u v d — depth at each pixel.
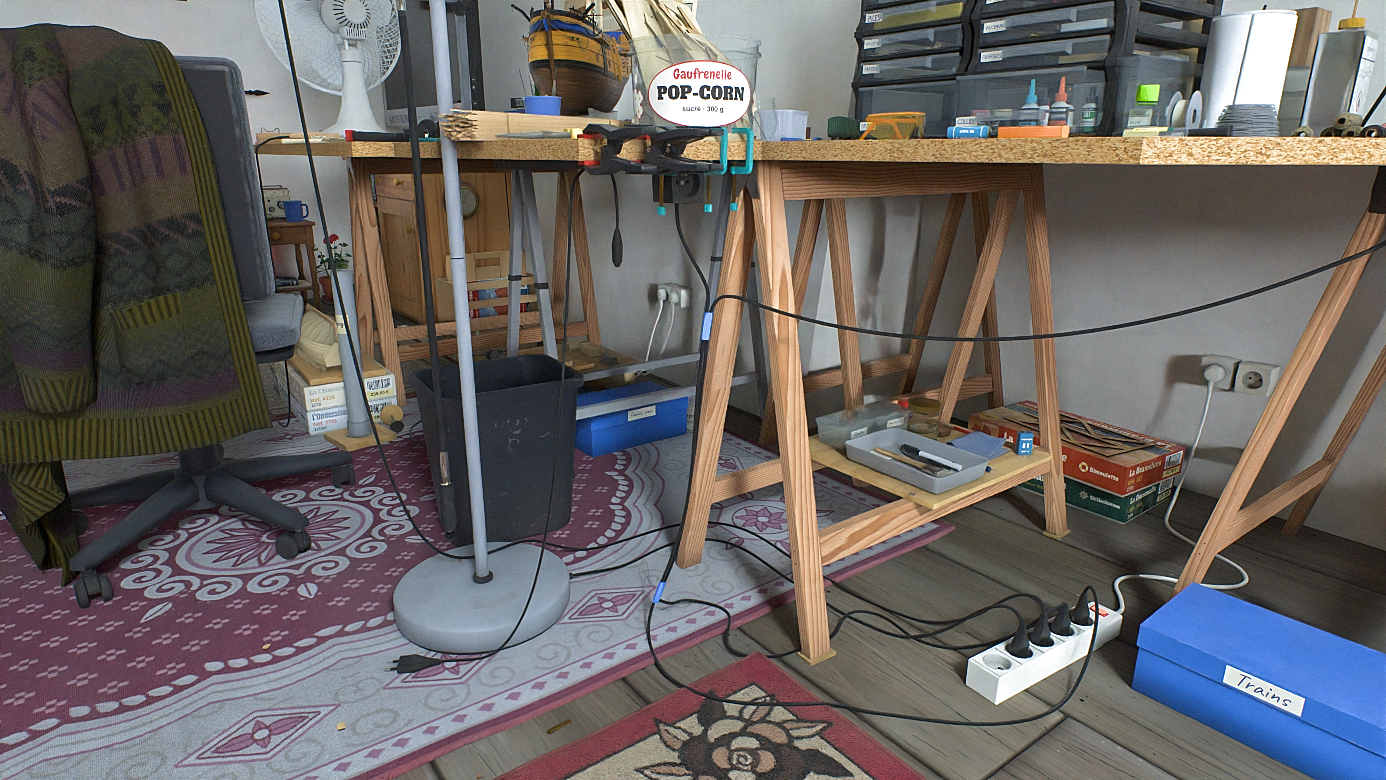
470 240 3.415
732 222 1.202
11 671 1.188
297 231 3.700
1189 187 1.760
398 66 3.780
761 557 1.532
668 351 2.737
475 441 1.271
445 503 1.277
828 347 2.235
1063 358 2.063
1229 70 1.291
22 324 1.129
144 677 1.175
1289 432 1.684
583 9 3.148
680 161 0.900
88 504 1.580
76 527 1.601
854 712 1.126
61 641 1.261
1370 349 1.551
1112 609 1.376
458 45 2.334
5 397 1.195
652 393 2.040
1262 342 1.696
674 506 1.749
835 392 2.297
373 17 2.380
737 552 1.550
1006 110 1.462
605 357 2.431
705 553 1.546
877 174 1.284
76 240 1.092
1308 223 1.597
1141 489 1.691
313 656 1.226
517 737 1.068
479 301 3.194
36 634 1.280
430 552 1.545
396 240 3.541
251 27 3.798
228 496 1.554
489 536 1.550
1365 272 1.538
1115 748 1.053
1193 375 1.817
